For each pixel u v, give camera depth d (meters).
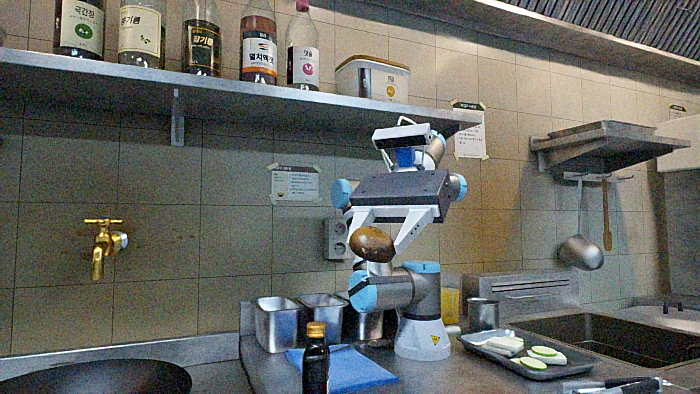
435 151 0.652
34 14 0.918
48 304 0.892
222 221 1.058
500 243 1.451
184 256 1.014
